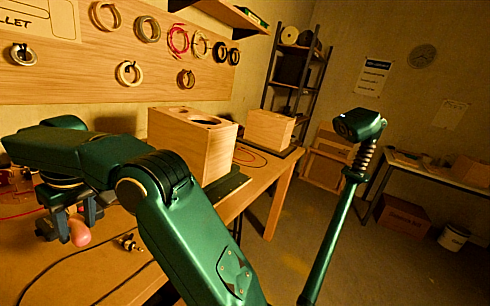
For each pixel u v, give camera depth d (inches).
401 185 99.63
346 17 96.02
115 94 33.81
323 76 102.16
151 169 7.16
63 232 14.46
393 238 82.20
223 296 7.57
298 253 65.18
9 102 23.94
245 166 39.27
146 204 6.98
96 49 29.48
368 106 99.38
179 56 40.40
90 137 8.36
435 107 87.13
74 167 8.03
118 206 22.91
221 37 50.90
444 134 87.57
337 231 16.19
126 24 31.73
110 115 35.00
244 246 63.52
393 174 100.32
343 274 61.04
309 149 110.40
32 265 15.47
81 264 16.25
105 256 17.25
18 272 14.85
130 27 32.36
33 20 23.39
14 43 22.69
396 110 94.16
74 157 7.76
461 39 79.02
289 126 49.27
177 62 42.18
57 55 26.13
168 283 42.68
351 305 52.53
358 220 89.24
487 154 82.31
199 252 7.55
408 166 73.71
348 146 105.86
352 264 65.34
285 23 80.43
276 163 43.73
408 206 88.92
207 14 45.67
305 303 13.14
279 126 48.06
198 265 7.28
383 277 62.94
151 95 39.59
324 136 110.98
